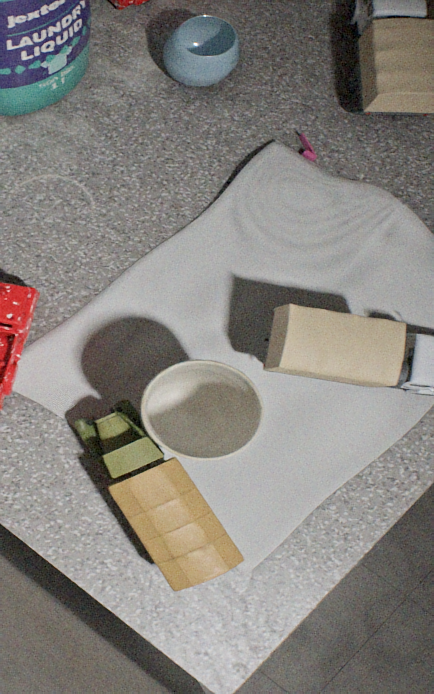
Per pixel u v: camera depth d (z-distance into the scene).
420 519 1.415
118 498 0.513
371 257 0.617
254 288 0.612
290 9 0.688
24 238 0.627
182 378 0.552
